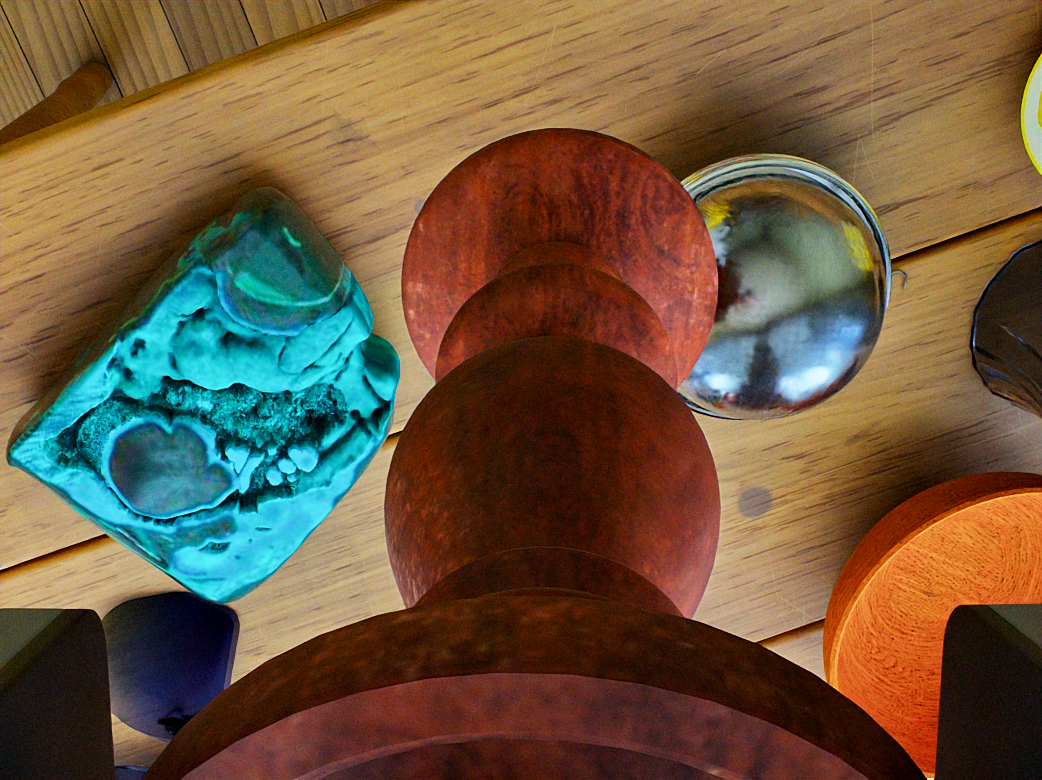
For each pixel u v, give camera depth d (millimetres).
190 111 376
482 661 80
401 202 394
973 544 457
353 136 384
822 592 469
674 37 381
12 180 380
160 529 387
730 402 365
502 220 287
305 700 82
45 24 948
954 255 418
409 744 82
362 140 385
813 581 467
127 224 389
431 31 373
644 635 84
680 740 80
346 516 437
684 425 174
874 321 359
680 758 81
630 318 228
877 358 431
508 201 288
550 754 88
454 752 88
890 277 382
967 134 401
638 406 169
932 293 423
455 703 80
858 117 396
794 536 458
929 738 454
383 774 89
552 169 286
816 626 477
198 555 393
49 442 379
